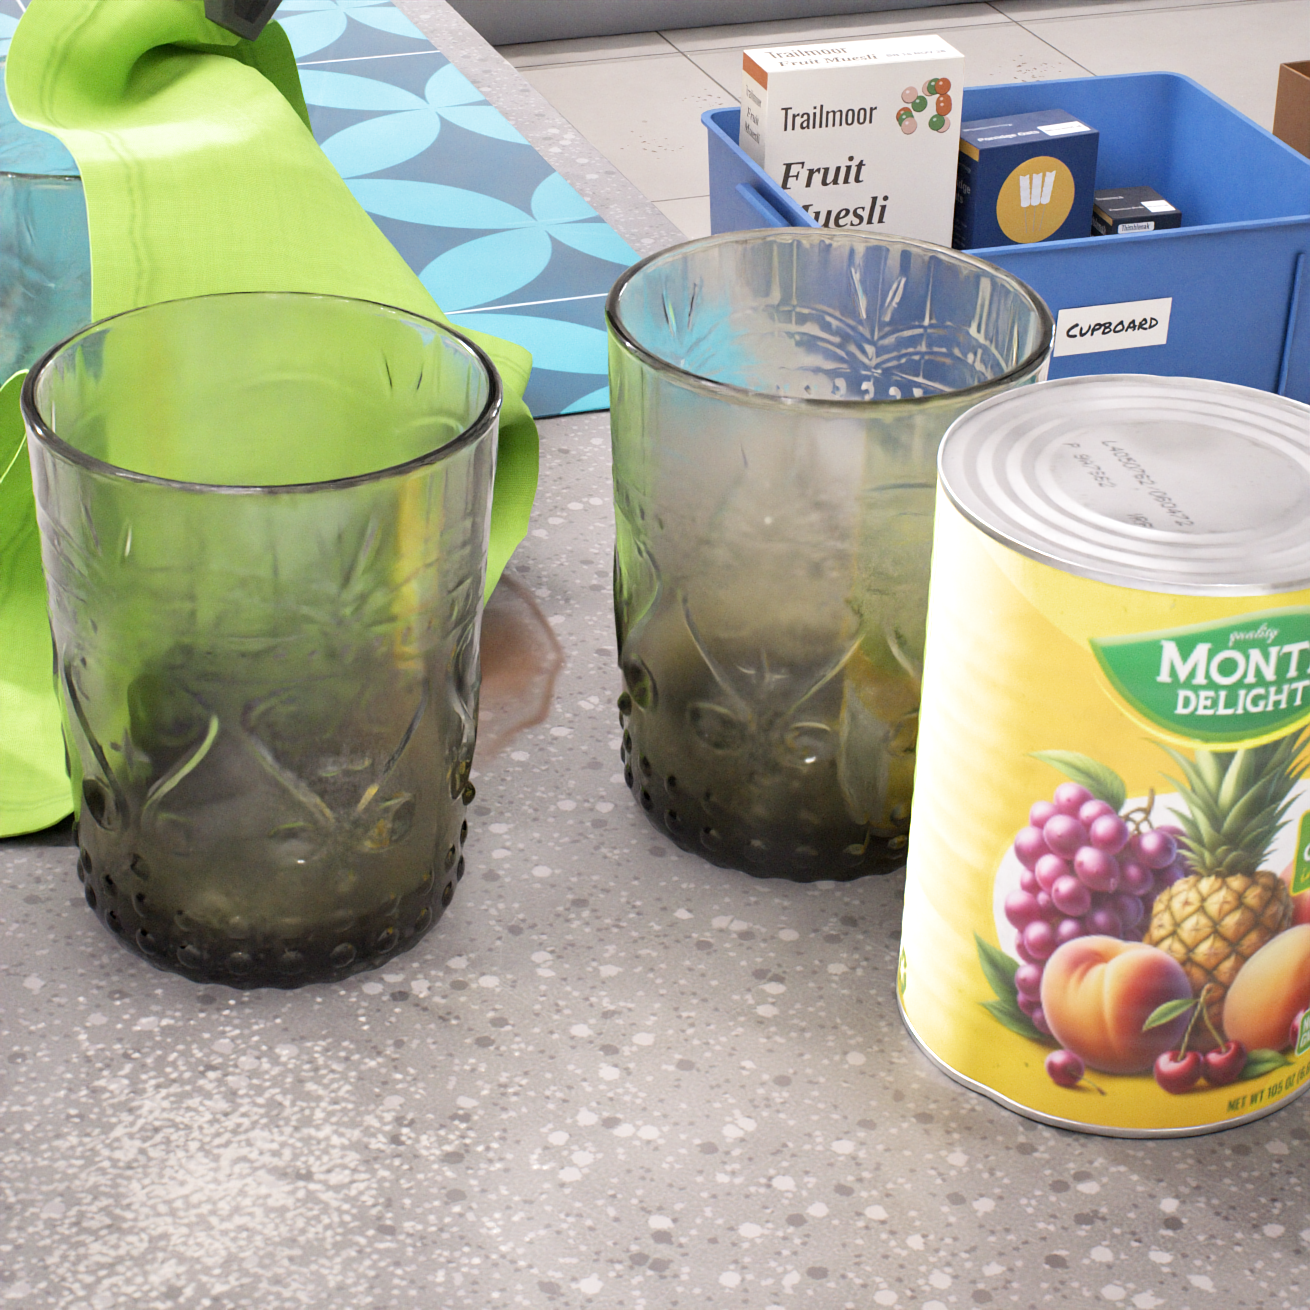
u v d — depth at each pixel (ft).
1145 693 1.574
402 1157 1.646
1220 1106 1.677
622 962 1.815
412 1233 1.590
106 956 1.802
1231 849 1.610
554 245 2.796
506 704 2.078
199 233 2.023
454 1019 1.759
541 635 2.164
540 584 2.231
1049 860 1.630
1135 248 9.059
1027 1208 1.623
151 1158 1.637
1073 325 9.100
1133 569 1.565
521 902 1.868
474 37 3.325
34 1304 1.529
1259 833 1.611
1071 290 9.049
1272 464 1.678
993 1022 1.688
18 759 1.977
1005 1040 1.686
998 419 1.721
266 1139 1.655
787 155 9.597
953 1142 1.672
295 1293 1.545
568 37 12.709
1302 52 12.892
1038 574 1.580
